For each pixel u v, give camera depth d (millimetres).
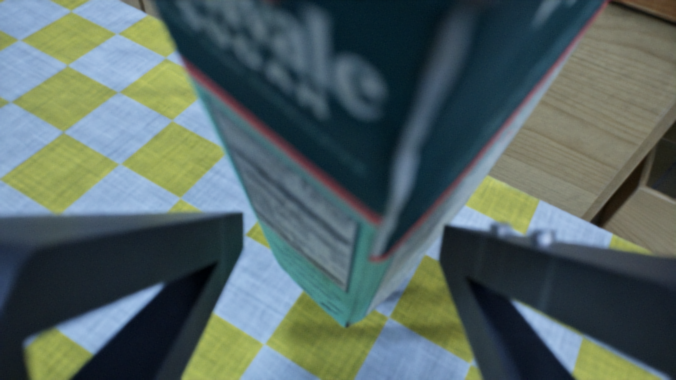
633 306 56
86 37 336
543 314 75
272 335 227
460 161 72
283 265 178
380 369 222
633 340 56
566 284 69
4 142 277
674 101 381
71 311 57
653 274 57
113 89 310
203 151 287
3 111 291
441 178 67
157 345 88
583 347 238
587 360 234
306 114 51
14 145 277
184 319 93
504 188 292
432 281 251
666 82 374
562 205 498
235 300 235
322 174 64
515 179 504
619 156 432
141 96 309
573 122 432
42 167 270
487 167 124
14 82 305
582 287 66
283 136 63
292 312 234
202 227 95
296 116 54
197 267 95
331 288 145
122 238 66
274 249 165
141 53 332
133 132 291
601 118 417
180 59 69
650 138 431
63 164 272
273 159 75
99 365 84
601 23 368
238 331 227
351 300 135
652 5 337
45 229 60
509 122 91
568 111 427
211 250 102
